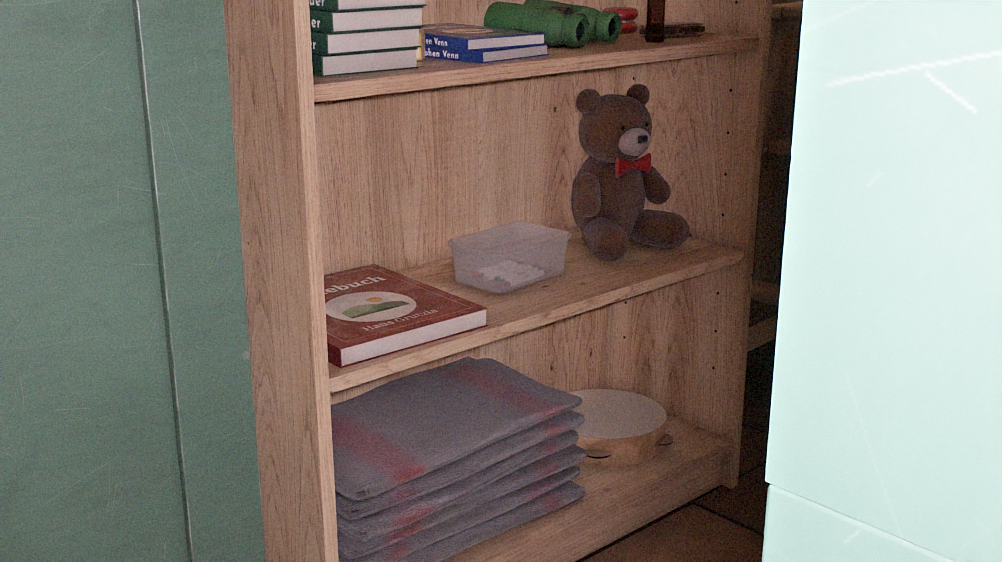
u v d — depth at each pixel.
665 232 1.666
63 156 0.799
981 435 0.117
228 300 0.909
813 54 0.122
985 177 0.111
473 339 1.344
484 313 1.363
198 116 0.854
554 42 1.448
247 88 1.167
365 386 1.606
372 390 1.589
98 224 0.828
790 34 2.152
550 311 1.426
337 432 1.424
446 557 1.435
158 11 0.814
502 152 1.683
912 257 0.119
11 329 0.803
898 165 0.118
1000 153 0.109
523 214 1.743
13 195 0.782
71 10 0.780
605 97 1.643
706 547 1.645
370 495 1.300
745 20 1.605
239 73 1.173
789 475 0.137
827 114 0.123
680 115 1.730
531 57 1.344
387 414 1.480
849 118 0.121
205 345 0.904
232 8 1.156
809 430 0.133
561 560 1.584
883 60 0.116
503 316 1.403
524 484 1.499
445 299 1.392
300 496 1.270
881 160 0.119
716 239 1.728
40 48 0.771
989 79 0.109
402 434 1.418
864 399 0.127
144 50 0.814
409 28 1.226
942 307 0.117
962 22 0.109
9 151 0.773
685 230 1.674
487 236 1.702
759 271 2.270
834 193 0.124
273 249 1.197
